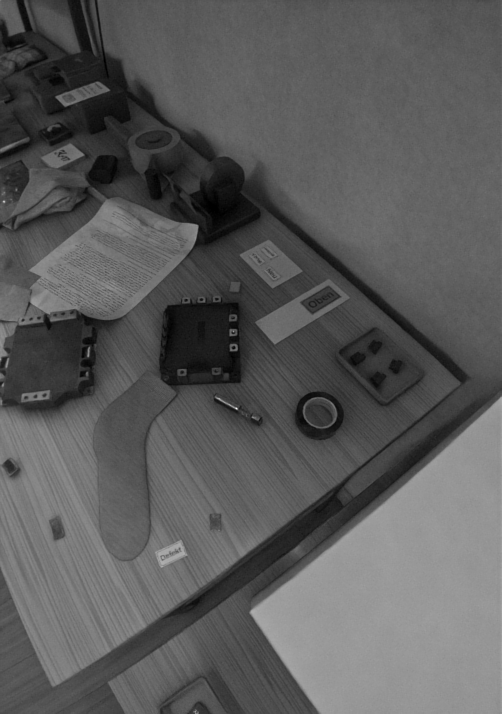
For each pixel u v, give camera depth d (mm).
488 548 218
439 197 447
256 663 489
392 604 205
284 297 616
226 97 690
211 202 678
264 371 547
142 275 645
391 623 200
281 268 647
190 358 539
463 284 484
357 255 629
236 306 599
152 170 706
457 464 245
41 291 632
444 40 337
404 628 199
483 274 451
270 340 574
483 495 234
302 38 477
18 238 704
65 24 1168
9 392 511
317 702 182
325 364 551
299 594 210
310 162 604
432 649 192
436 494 236
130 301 616
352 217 592
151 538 437
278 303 610
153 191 727
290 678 479
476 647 191
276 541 1255
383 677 187
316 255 662
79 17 948
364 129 484
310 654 194
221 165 633
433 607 203
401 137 445
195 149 902
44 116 956
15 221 704
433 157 425
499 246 415
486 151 369
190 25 651
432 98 385
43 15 1310
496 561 214
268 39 526
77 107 860
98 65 930
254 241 682
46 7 1232
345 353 557
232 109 696
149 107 986
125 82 1026
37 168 795
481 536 222
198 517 449
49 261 668
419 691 182
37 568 420
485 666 185
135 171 801
